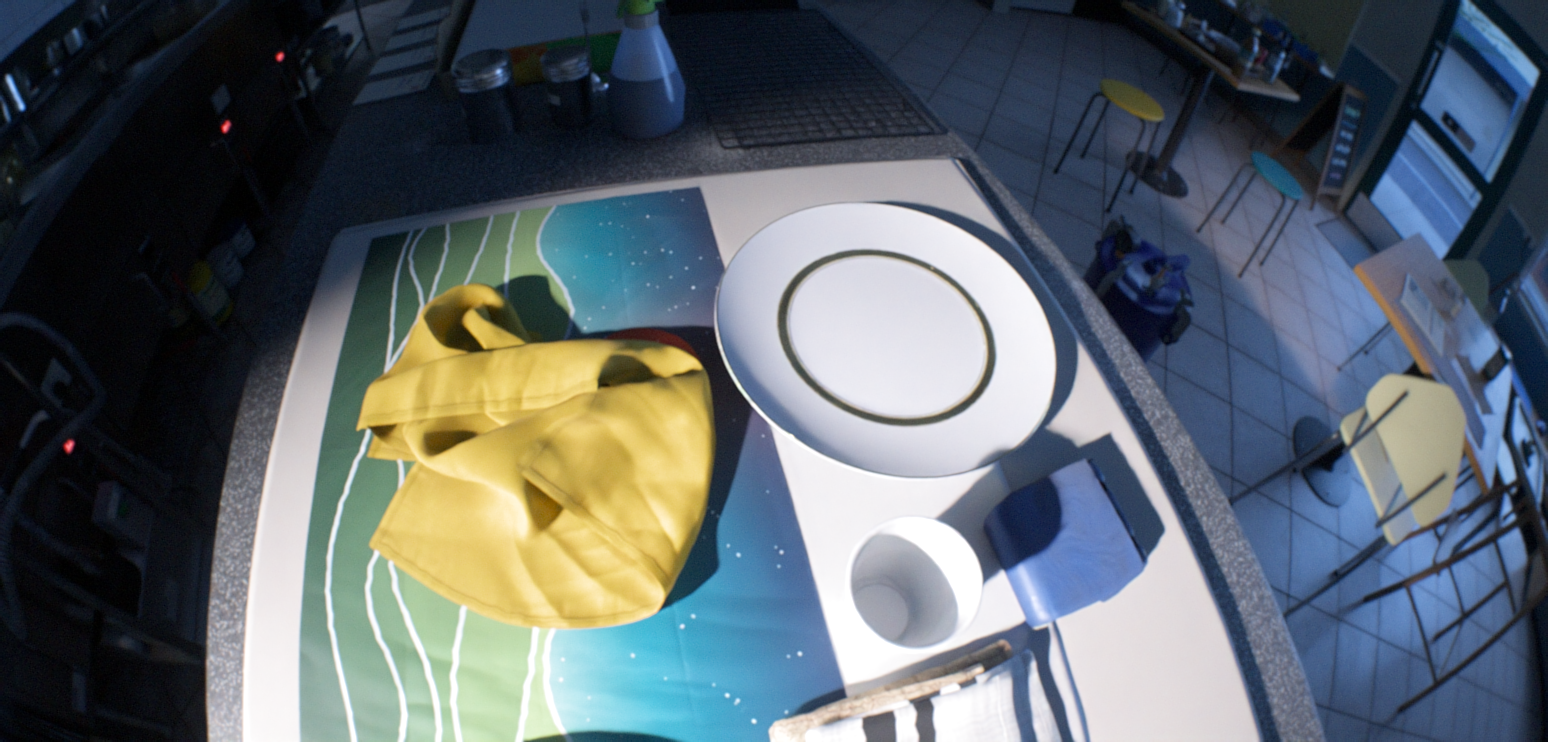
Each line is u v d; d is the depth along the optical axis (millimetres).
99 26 1087
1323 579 1000
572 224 521
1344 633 866
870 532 267
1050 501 322
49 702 369
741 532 342
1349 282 1900
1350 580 969
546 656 287
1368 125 1970
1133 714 249
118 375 920
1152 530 331
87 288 824
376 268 483
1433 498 513
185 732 738
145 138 1058
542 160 620
